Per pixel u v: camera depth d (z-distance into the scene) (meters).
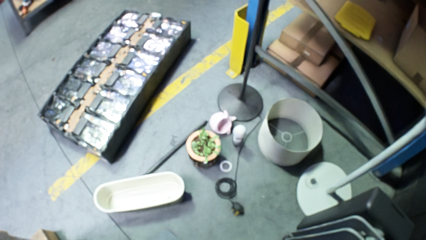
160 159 1.165
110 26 1.471
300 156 1.057
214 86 1.402
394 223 0.432
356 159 1.171
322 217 0.723
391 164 0.961
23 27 1.636
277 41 1.435
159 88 1.395
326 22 0.856
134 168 1.159
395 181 1.084
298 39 1.326
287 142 1.230
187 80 1.423
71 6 1.905
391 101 1.375
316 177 1.094
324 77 1.300
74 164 1.157
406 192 0.908
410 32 0.672
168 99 1.357
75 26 1.730
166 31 1.442
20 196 1.037
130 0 1.874
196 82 1.416
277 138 1.242
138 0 1.867
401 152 0.867
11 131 1.243
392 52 0.850
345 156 1.182
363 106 1.348
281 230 1.006
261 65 1.487
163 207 1.067
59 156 1.176
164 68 1.378
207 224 1.030
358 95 1.390
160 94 1.374
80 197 1.071
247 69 1.094
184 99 1.358
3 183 1.062
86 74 1.281
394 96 1.399
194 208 1.067
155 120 1.292
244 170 1.159
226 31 1.643
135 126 1.273
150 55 1.340
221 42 1.585
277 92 1.386
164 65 1.362
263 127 1.132
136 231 1.004
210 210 1.063
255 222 1.031
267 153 1.155
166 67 1.399
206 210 1.063
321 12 0.841
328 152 1.197
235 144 1.159
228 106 1.313
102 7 1.845
